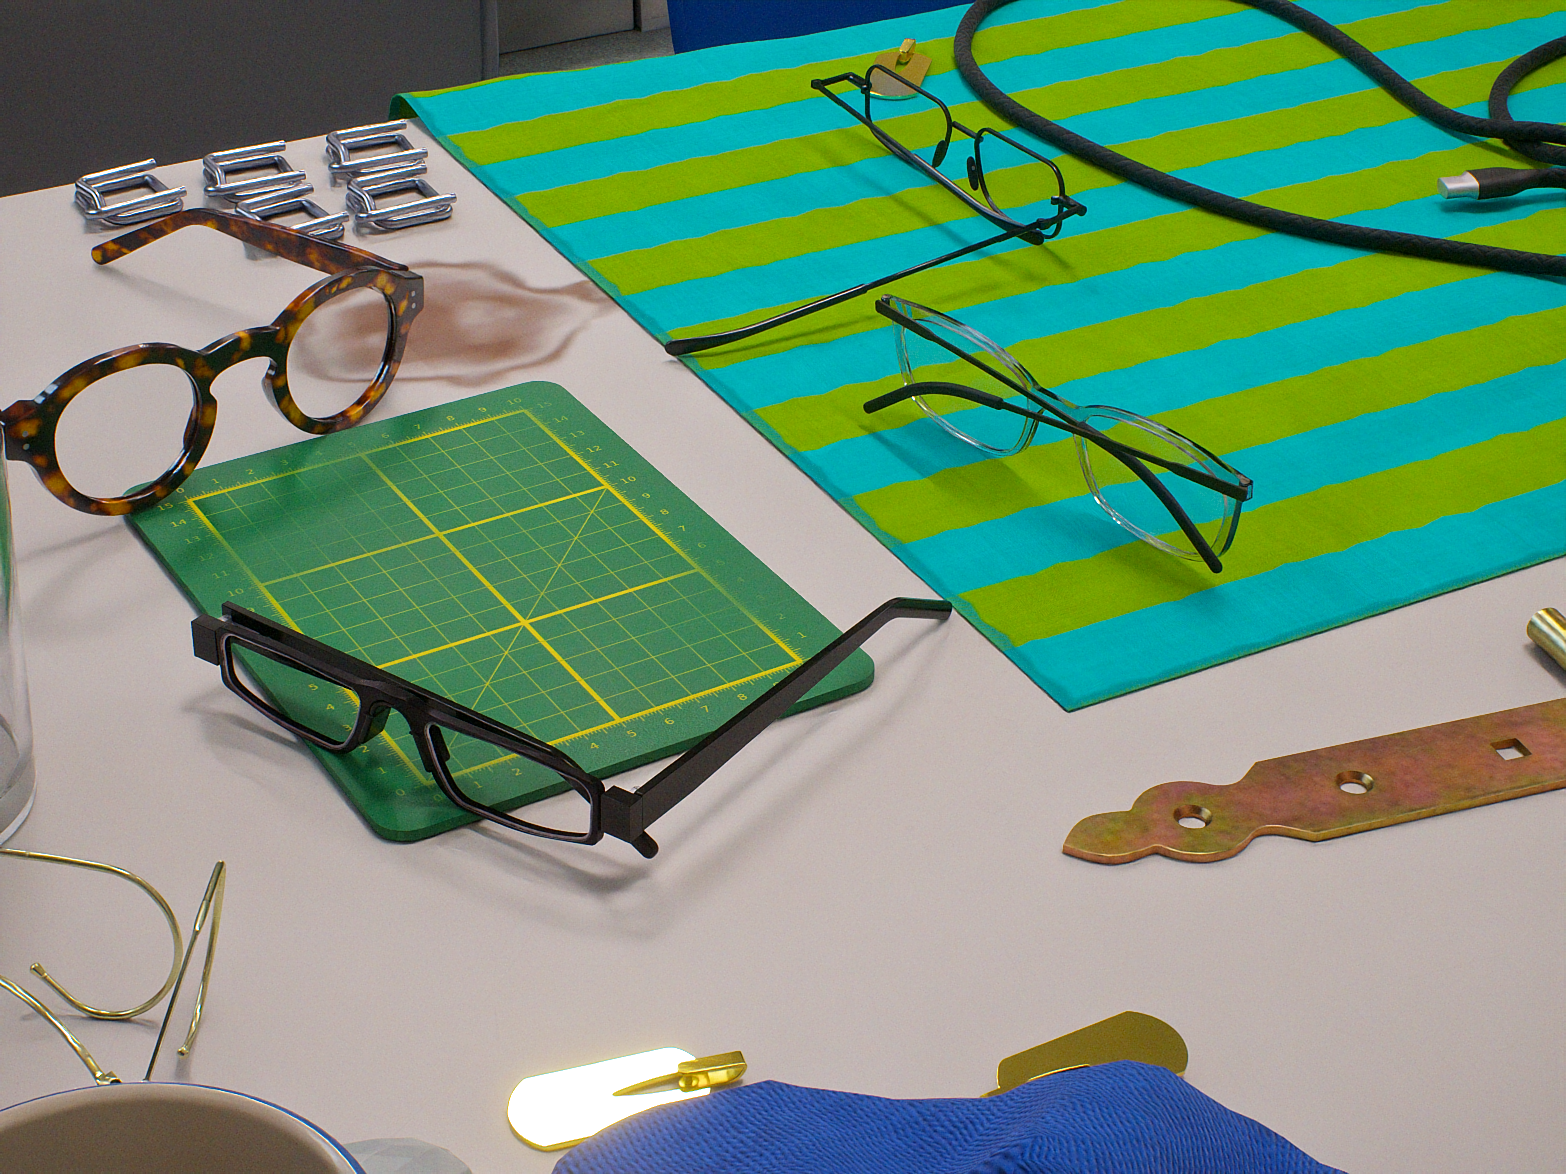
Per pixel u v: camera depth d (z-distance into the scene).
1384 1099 0.560
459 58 1.316
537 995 0.586
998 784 0.650
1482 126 0.962
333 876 0.620
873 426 0.794
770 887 0.617
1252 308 0.858
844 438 0.788
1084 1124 0.505
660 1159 0.533
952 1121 0.539
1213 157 0.956
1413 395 0.812
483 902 0.612
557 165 0.948
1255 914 0.610
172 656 0.695
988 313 0.855
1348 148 0.965
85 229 0.907
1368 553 0.737
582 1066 0.565
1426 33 1.058
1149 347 0.836
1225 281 0.874
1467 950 0.600
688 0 1.338
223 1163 0.425
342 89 1.305
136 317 0.853
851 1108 0.545
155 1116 0.422
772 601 0.711
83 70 1.252
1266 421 0.798
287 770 0.654
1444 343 0.839
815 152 0.959
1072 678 0.686
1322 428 0.795
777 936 0.603
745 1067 0.561
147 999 0.584
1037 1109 0.519
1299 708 0.677
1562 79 1.019
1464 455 0.782
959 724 0.671
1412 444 0.787
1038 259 0.887
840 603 0.717
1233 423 0.797
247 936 0.602
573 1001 0.584
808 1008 0.583
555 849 0.629
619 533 0.739
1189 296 0.865
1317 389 0.814
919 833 0.634
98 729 0.668
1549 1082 0.564
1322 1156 0.546
